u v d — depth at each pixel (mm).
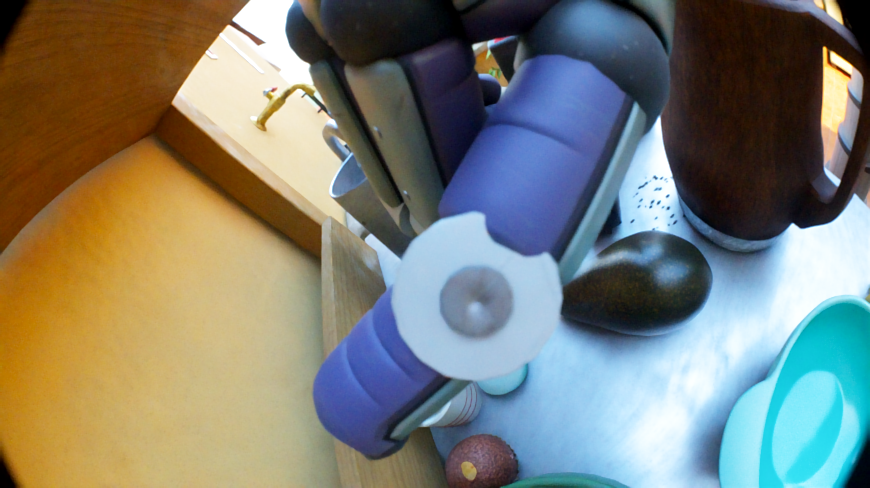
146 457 75
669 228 173
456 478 136
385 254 392
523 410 177
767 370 79
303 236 361
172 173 228
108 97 90
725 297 122
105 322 98
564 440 148
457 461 143
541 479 80
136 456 70
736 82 59
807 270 74
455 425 186
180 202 221
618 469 116
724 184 96
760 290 103
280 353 229
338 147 305
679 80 92
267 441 156
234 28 998
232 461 123
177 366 135
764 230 90
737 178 86
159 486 70
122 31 60
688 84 87
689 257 103
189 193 240
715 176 100
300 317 287
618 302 128
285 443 167
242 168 283
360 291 286
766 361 82
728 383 97
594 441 136
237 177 286
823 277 60
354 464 130
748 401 59
